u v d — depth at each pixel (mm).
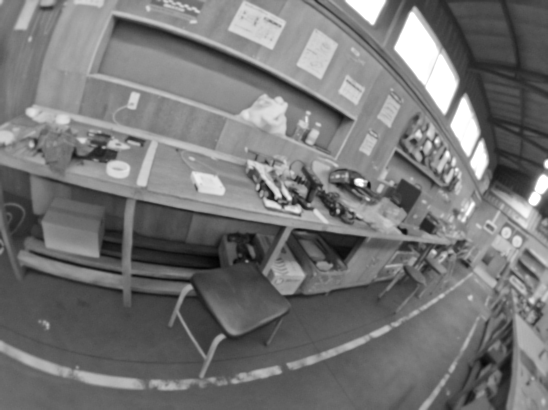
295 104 1596
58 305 610
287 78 1324
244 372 924
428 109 2242
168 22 851
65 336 517
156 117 1101
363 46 1394
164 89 1152
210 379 803
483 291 3946
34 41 460
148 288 1008
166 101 1084
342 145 1791
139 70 1015
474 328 2175
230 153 1427
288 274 1420
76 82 745
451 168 2749
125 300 885
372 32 1512
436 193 3140
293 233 1900
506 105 2582
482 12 1291
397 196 2347
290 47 1223
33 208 851
